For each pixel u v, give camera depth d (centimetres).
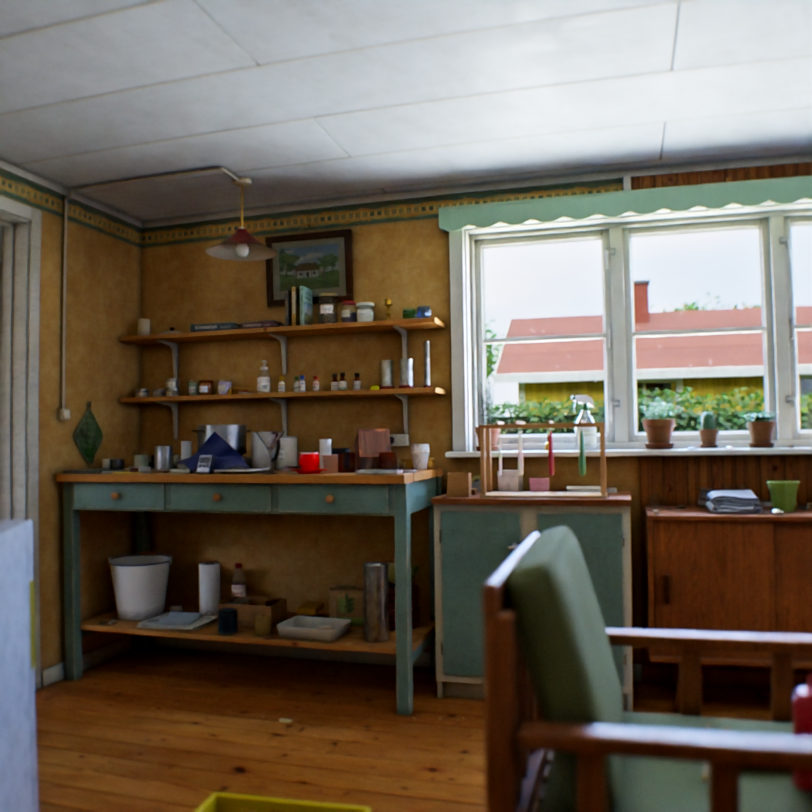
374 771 231.8
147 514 376.7
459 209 332.8
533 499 286.3
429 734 261.4
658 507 305.6
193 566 374.8
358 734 262.2
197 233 380.1
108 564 358.4
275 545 362.8
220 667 342.5
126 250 377.3
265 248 331.7
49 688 311.0
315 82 239.6
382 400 350.2
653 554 277.2
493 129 278.9
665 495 313.5
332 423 356.7
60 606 326.0
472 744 252.0
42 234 320.6
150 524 382.4
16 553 157.0
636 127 277.3
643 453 304.4
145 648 371.5
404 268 349.3
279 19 202.0
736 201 301.0
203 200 356.6
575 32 210.4
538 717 180.1
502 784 118.7
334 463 311.3
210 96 247.6
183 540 376.8
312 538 357.7
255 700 297.9
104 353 359.6
